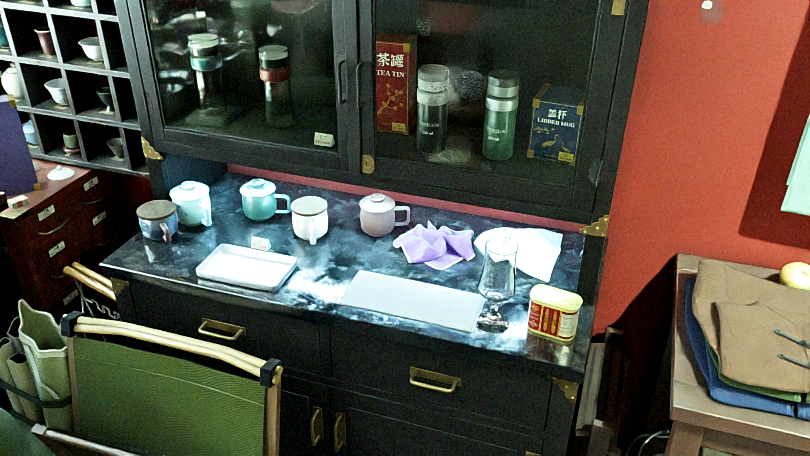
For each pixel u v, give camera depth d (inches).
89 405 67.19
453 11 64.66
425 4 65.14
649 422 77.50
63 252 81.58
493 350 56.88
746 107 61.43
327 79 72.04
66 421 70.01
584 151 55.31
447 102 62.80
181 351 69.82
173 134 67.07
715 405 52.49
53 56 77.93
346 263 66.81
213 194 77.54
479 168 62.33
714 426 52.17
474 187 59.88
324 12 68.58
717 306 56.31
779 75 59.41
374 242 69.92
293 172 64.92
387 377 62.83
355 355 62.71
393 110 67.11
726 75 60.66
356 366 63.35
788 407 51.52
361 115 59.83
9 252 77.15
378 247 69.18
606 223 57.65
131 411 66.25
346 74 58.12
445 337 58.09
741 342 52.98
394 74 65.28
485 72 66.54
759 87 60.33
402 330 58.80
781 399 51.94
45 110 80.17
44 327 68.90
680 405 52.43
